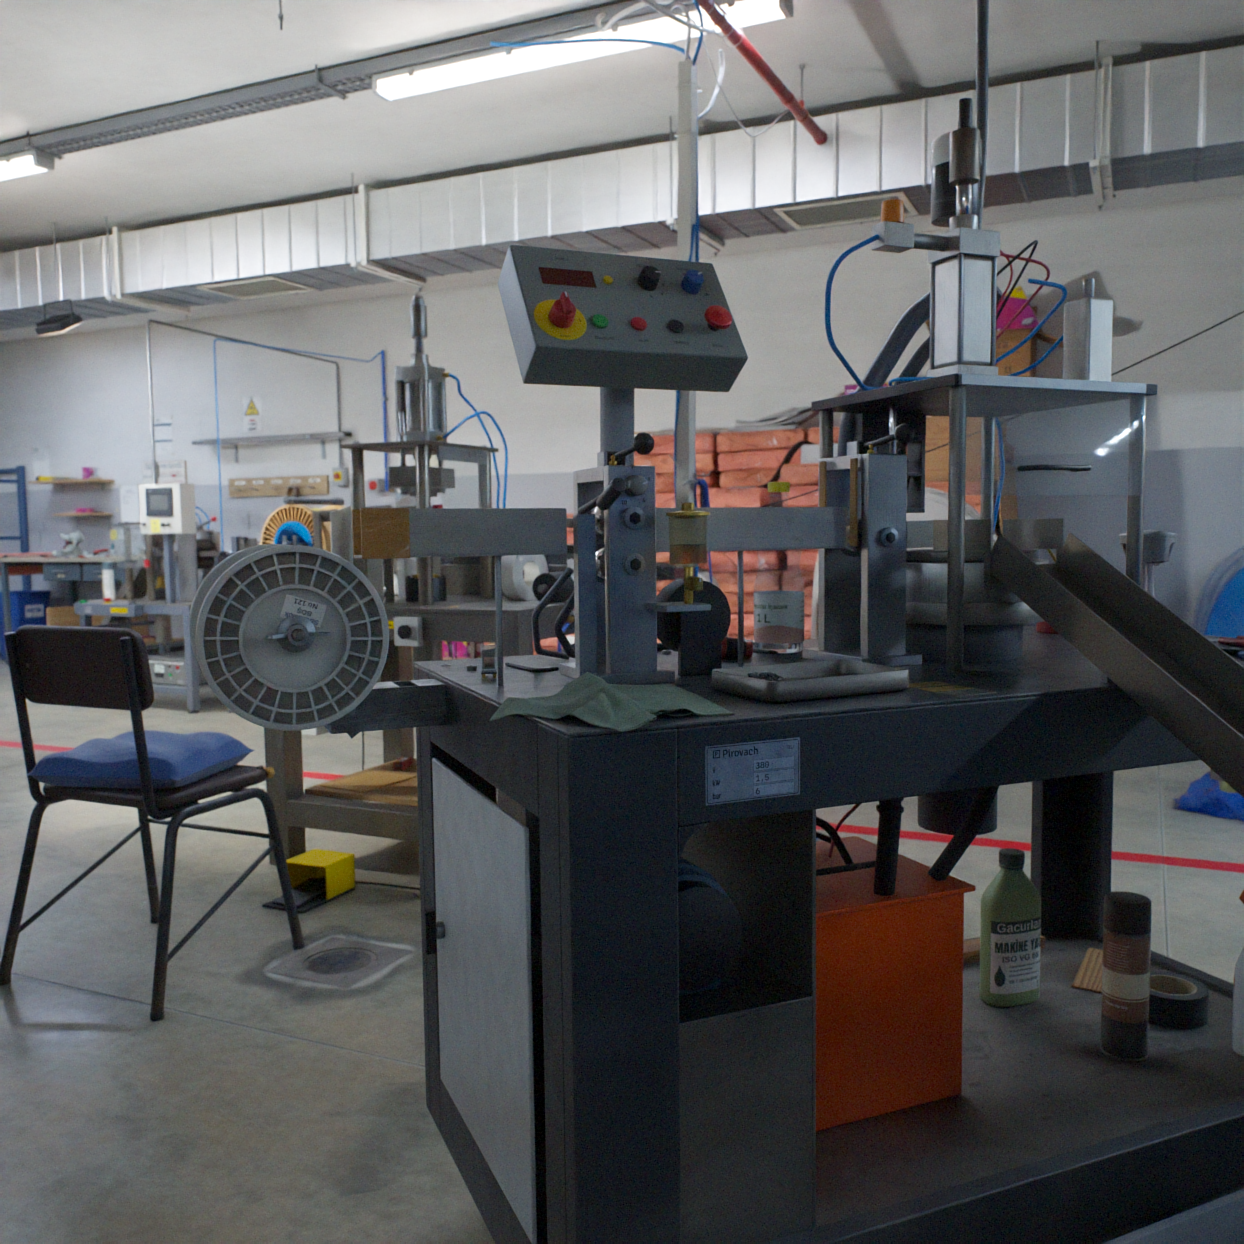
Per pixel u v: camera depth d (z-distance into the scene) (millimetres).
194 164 5085
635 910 1105
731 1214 1209
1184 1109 1514
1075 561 1540
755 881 1337
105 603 6604
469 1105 1445
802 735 1167
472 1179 1476
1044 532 1593
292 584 1200
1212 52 3800
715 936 1183
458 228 5074
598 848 1084
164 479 8972
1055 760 1307
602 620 1496
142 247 5874
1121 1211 1402
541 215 4896
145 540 6673
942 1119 1496
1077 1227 1374
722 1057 1191
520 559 3399
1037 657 1627
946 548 1595
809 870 1225
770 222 4706
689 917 1169
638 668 1404
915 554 1597
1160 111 3878
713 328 1498
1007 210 5989
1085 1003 1852
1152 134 3894
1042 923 2156
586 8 3611
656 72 4124
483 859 1332
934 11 3662
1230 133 3797
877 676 1282
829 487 1622
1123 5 3636
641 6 3206
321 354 7627
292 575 1212
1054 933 2170
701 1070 1182
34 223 6011
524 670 1548
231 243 5625
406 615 3175
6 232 6182
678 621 1465
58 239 6341
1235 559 5366
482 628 3073
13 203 5646
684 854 1514
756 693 1240
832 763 1184
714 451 6604
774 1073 1219
